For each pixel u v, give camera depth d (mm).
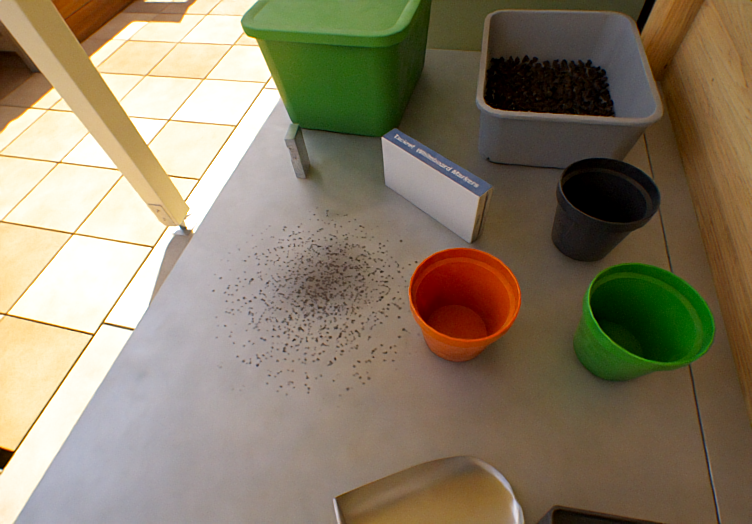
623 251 431
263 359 391
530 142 479
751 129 382
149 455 347
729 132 415
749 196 371
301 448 342
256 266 456
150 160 1371
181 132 2048
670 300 329
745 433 322
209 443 349
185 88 2290
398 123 569
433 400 357
